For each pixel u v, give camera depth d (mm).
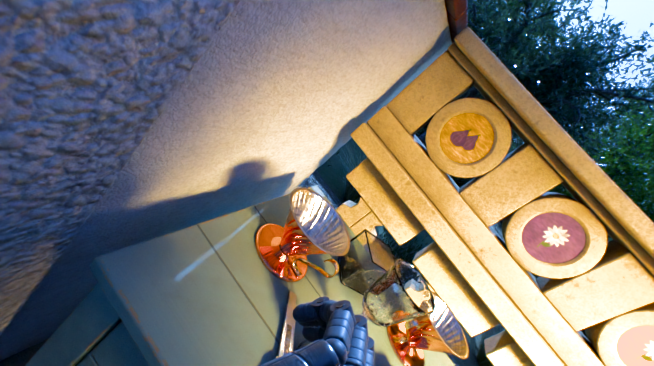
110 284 306
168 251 368
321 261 577
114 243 489
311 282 520
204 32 243
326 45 400
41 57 185
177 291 346
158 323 312
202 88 314
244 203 771
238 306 391
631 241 583
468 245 693
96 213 382
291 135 587
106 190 335
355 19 391
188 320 335
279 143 583
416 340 570
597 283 623
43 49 182
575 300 641
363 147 728
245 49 309
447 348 525
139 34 210
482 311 720
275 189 854
